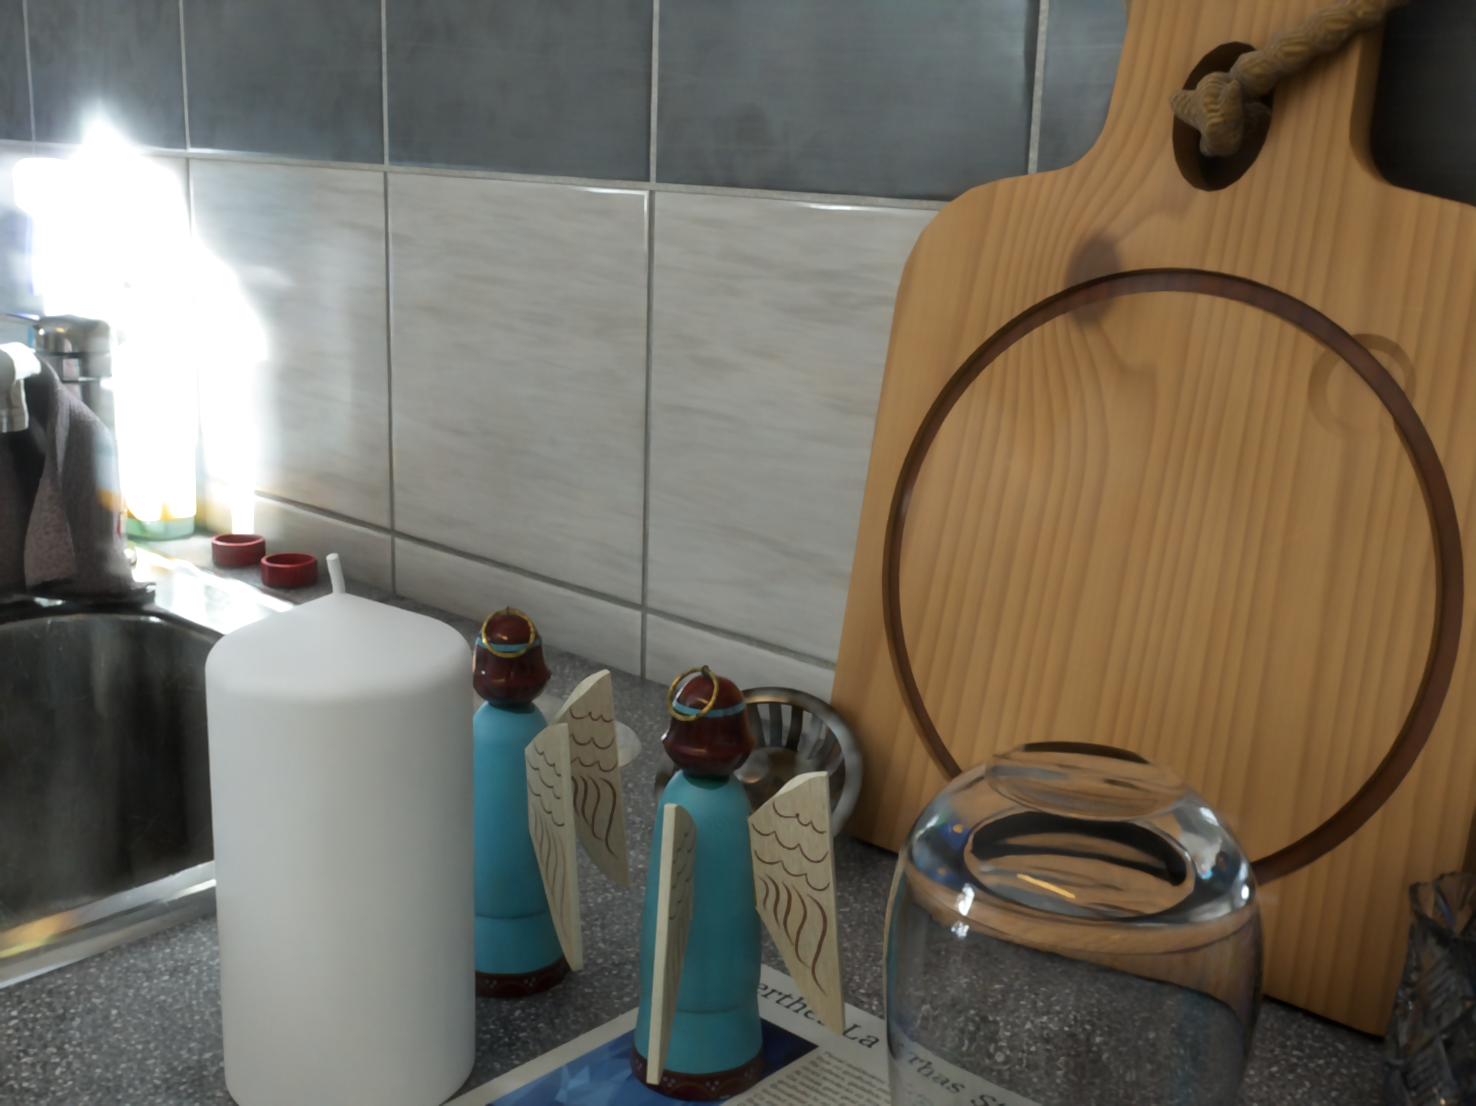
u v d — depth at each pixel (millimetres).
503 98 825
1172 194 554
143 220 1077
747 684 776
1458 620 495
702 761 451
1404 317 503
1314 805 519
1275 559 529
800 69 698
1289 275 527
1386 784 509
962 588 606
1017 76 629
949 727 609
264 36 954
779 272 723
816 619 741
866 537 635
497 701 508
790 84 702
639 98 763
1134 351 562
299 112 943
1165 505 554
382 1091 449
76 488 867
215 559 1001
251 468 1037
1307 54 514
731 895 459
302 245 961
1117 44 599
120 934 548
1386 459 506
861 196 688
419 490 923
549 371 834
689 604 793
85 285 1008
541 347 836
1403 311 503
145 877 930
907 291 624
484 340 865
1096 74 607
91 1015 505
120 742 919
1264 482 531
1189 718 547
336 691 420
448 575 918
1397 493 504
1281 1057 500
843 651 641
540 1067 483
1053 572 581
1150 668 556
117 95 1074
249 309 1010
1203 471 545
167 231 1059
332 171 931
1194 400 547
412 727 430
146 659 907
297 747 422
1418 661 499
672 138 753
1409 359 502
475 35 832
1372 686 508
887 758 627
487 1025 505
